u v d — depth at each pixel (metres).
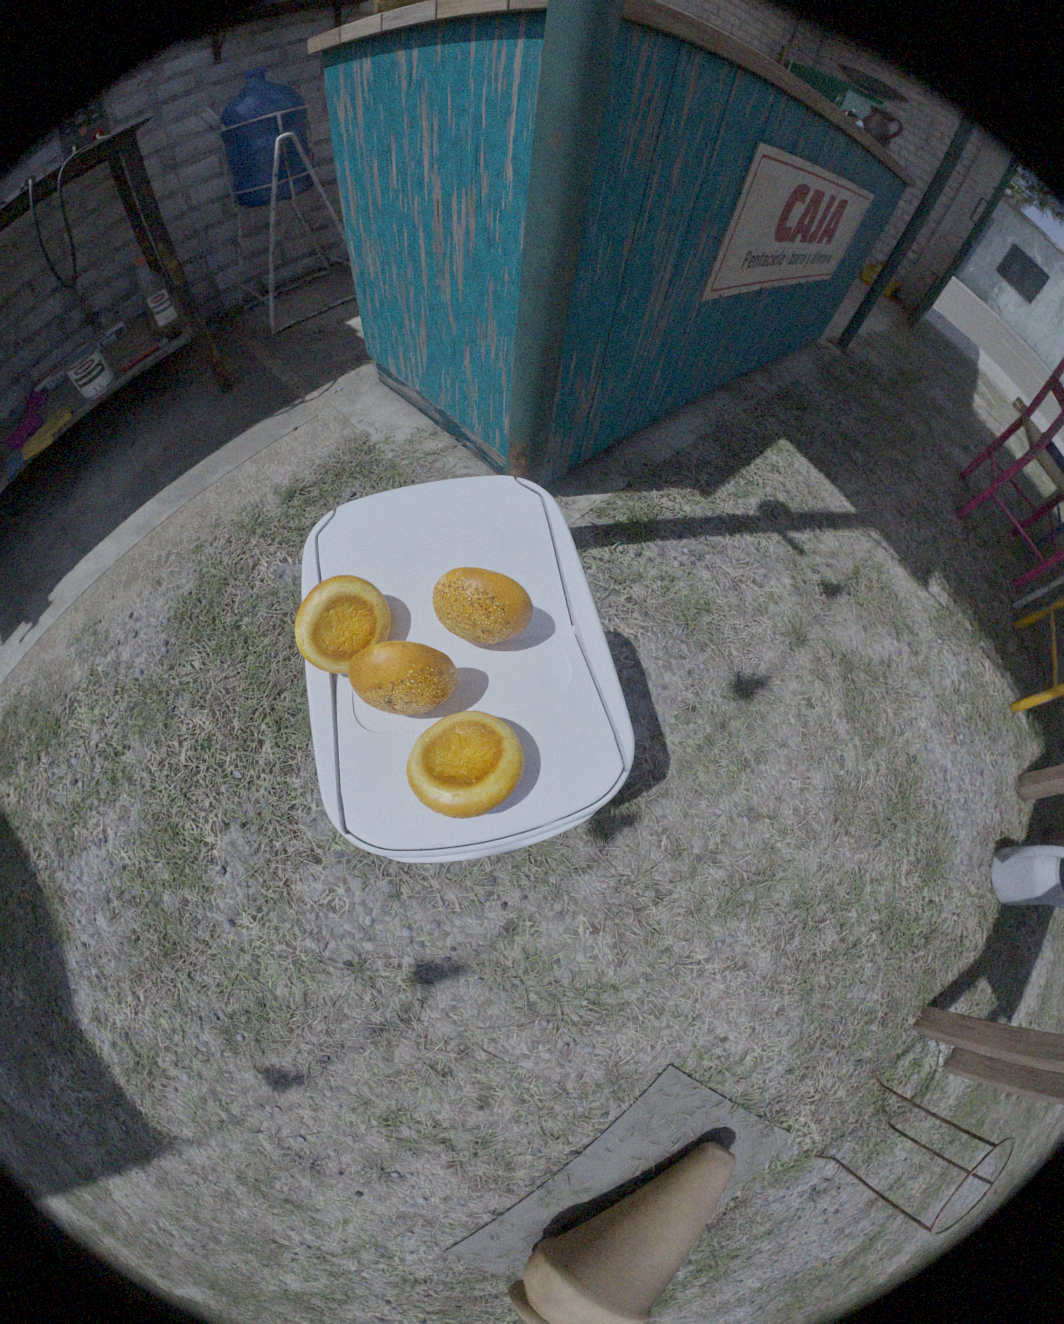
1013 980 0.605
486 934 0.651
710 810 0.741
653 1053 0.592
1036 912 0.670
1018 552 1.126
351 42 0.214
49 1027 0.451
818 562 0.949
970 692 0.873
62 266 0.565
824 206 0.562
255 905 0.629
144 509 0.867
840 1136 0.503
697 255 0.555
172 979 0.559
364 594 0.313
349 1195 0.446
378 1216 0.432
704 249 0.549
